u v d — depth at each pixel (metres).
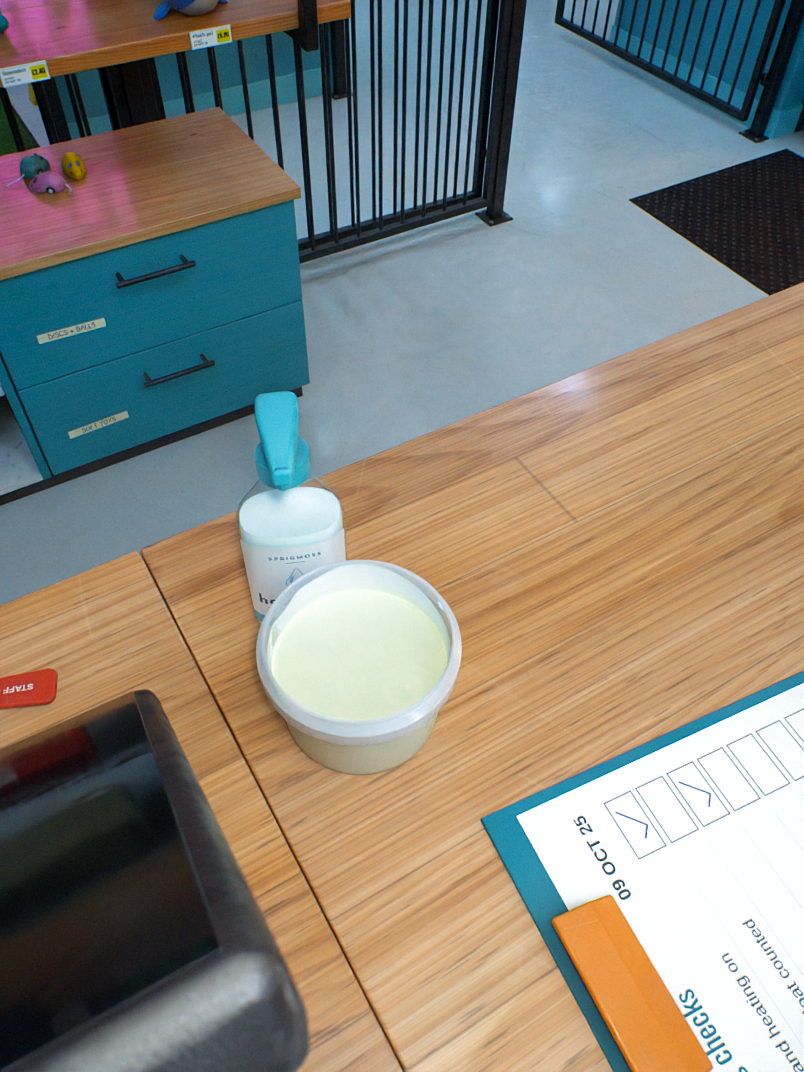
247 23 1.398
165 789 0.246
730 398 0.742
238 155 1.763
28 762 0.337
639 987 0.426
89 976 0.158
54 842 0.236
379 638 0.515
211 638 0.575
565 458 0.691
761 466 0.688
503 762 0.520
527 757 0.522
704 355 0.780
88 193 1.655
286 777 0.512
